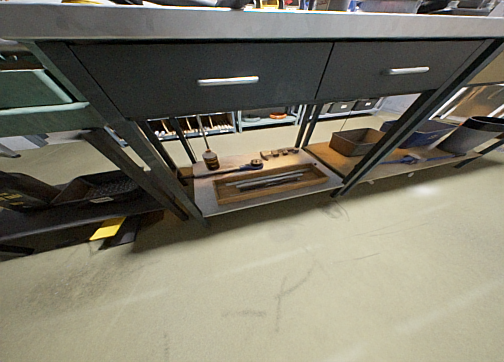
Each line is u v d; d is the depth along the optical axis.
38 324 0.525
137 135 0.301
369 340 0.473
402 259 0.660
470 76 0.404
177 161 1.378
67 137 1.932
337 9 0.334
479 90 1.805
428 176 1.107
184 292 0.586
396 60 0.313
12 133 0.322
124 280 0.625
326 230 0.781
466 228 0.768
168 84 0.245
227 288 0.593
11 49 0.265
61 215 0.663
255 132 1.889
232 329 0.501
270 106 0.341
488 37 0.312
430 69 0.353
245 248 0.718
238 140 1.710
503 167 1.169
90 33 0.173
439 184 1.035
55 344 0.485
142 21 0.176
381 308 0.533
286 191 0.803
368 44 0.274
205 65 0.237
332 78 0.309
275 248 0.714
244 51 0.235
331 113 2.054
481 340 0.467
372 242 0.724
